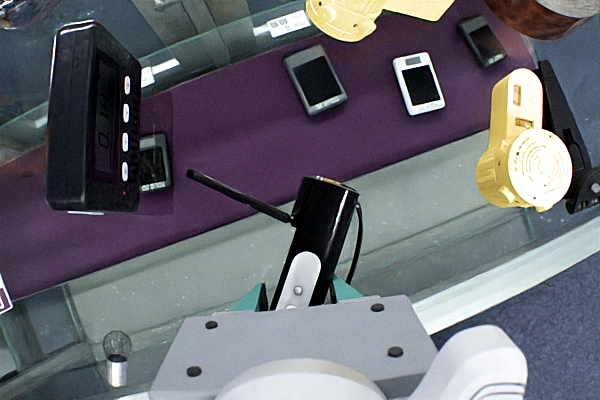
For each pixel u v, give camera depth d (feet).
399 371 0.485
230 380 0.508
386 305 0.665
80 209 0.778
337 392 0.403
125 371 0.998
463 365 0.372
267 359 0.551
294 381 0.415
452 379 0.374
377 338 0.570
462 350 0.389
